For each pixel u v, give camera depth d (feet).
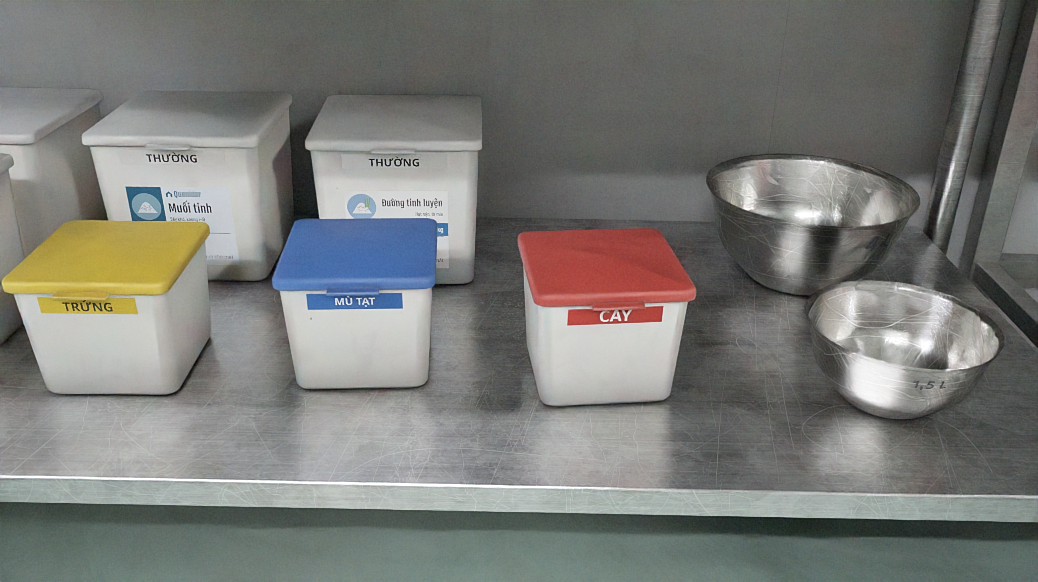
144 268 3.026
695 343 3.540
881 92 4.437
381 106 4.034
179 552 3.526
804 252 3.629
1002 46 4.335
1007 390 3.282
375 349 3.131
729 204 3.714
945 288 3.994
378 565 3.483
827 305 3.320
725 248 3.966
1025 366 3.430
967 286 4.015
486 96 4.466
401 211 3.763
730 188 4.189
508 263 4.145
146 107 3.961
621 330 3.006
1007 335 3.636
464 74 4.419
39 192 3.750
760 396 3.222
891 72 4.394
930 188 4.651
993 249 4.610
